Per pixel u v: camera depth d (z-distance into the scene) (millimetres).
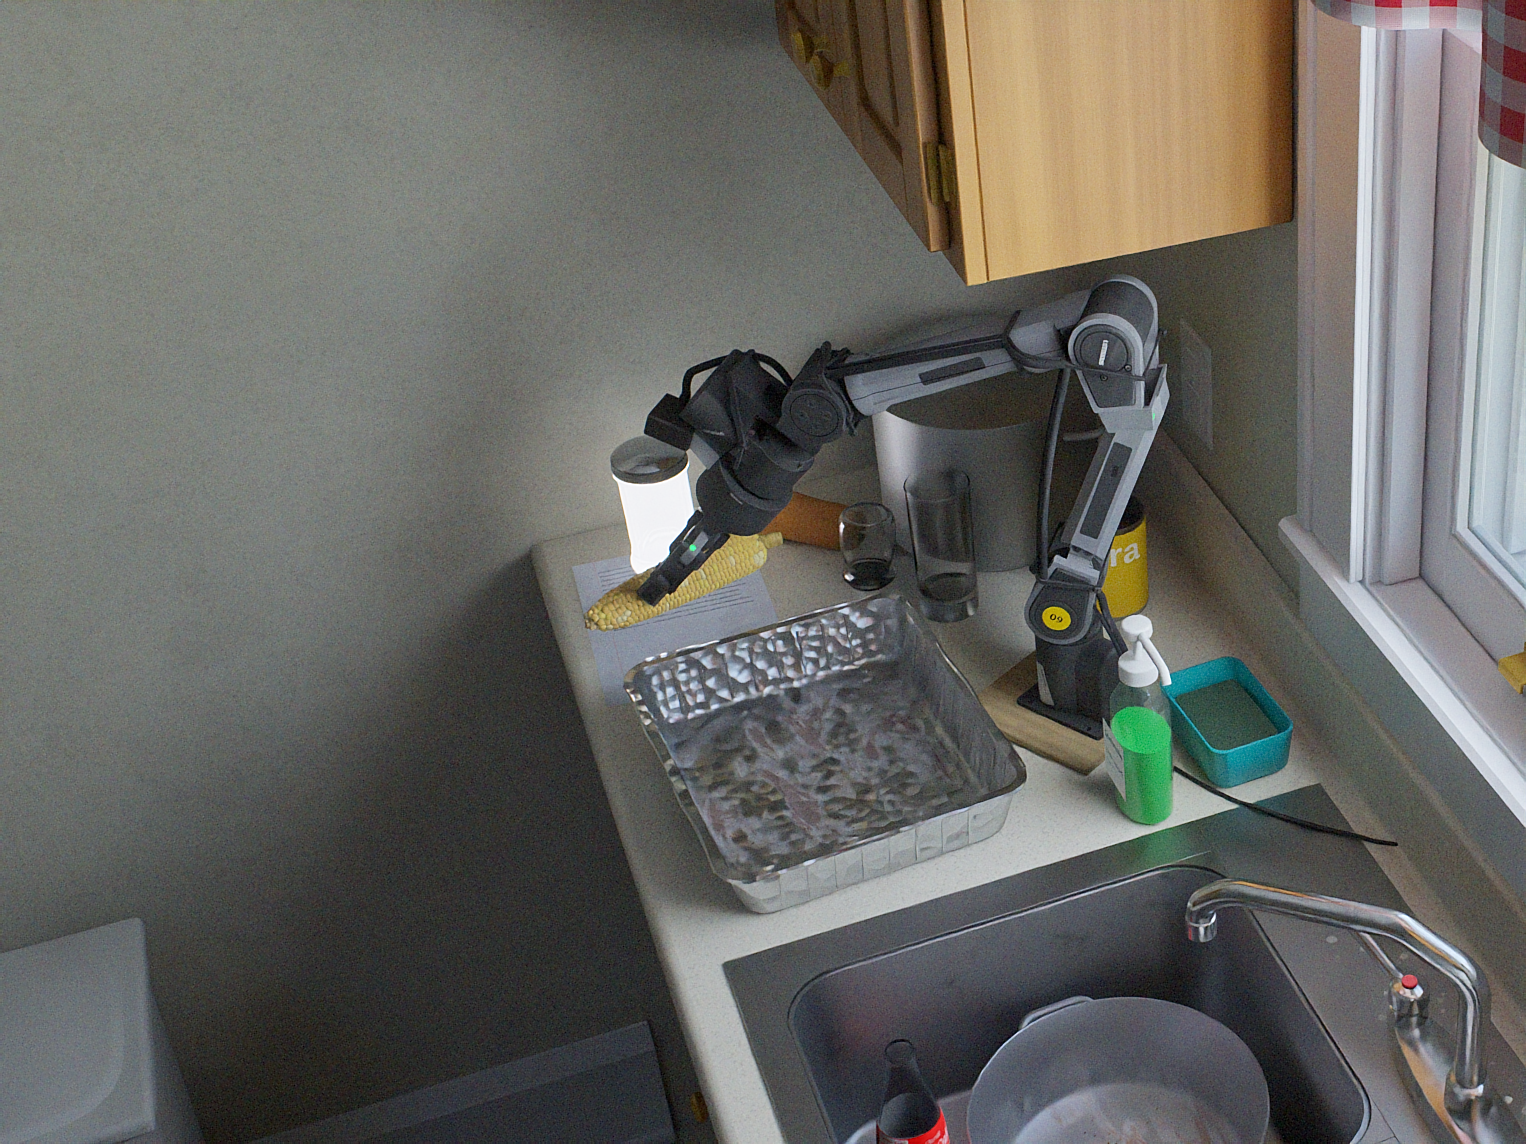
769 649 2109
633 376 2281
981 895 1900
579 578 2278
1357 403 1831
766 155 2218
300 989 2497
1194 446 2272
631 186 2174
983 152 1723
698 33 2123
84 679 2195
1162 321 2269
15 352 2004
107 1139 2070
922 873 1926
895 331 2387
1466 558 1853
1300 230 1839
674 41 2117
